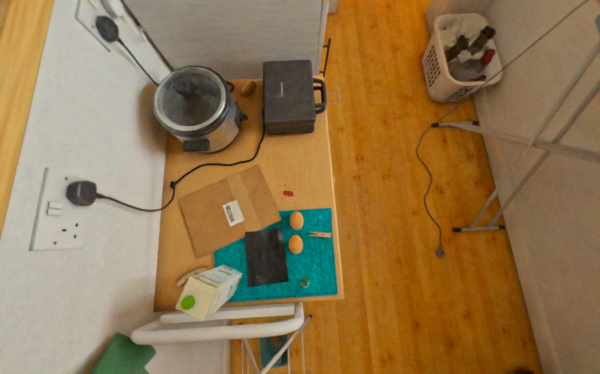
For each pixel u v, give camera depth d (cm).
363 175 153.1
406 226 145.8
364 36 178.3
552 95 117.5
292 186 73.8
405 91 167.7
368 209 148.1
